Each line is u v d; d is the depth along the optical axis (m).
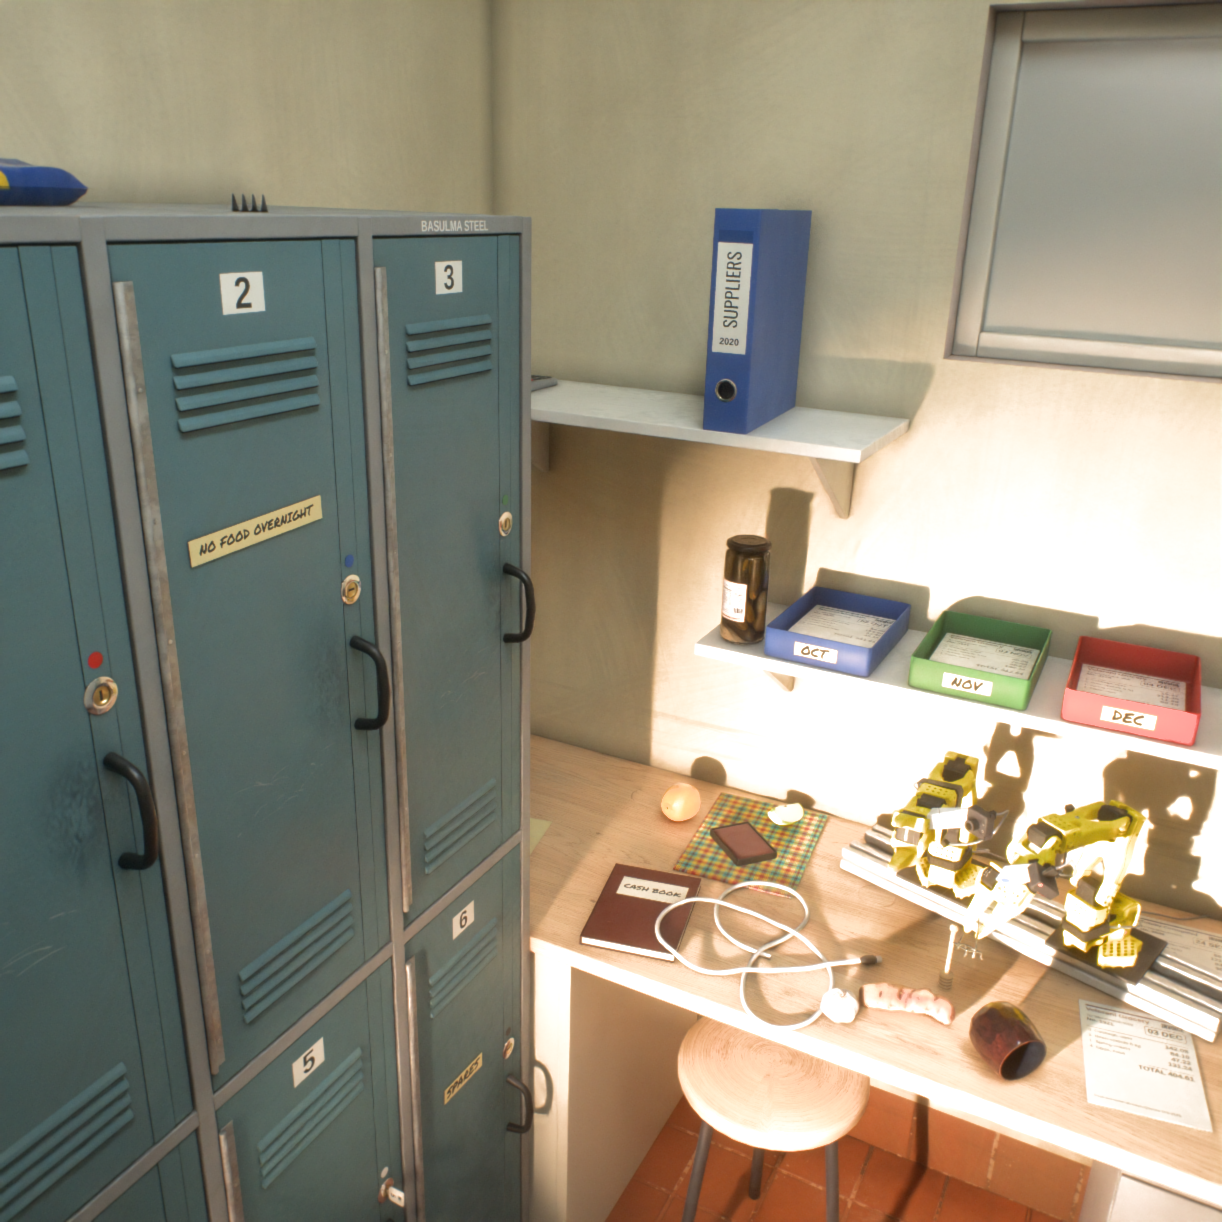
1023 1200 2.166
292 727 1.143
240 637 1.052
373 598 1.225
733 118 1.799
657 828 2.036
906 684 1.695
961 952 1.724
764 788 2.155
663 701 2.203
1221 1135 1.396
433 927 1.468
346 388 1.119
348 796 1.249
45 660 0.868
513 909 1.666
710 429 1.668
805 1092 1.783
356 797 1.263
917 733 1.973
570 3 1.865
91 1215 1.018
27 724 0.864
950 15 1.612
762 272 1.589
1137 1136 1.390
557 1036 1.794
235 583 1.033
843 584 1.953
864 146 1.720
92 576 0.892
